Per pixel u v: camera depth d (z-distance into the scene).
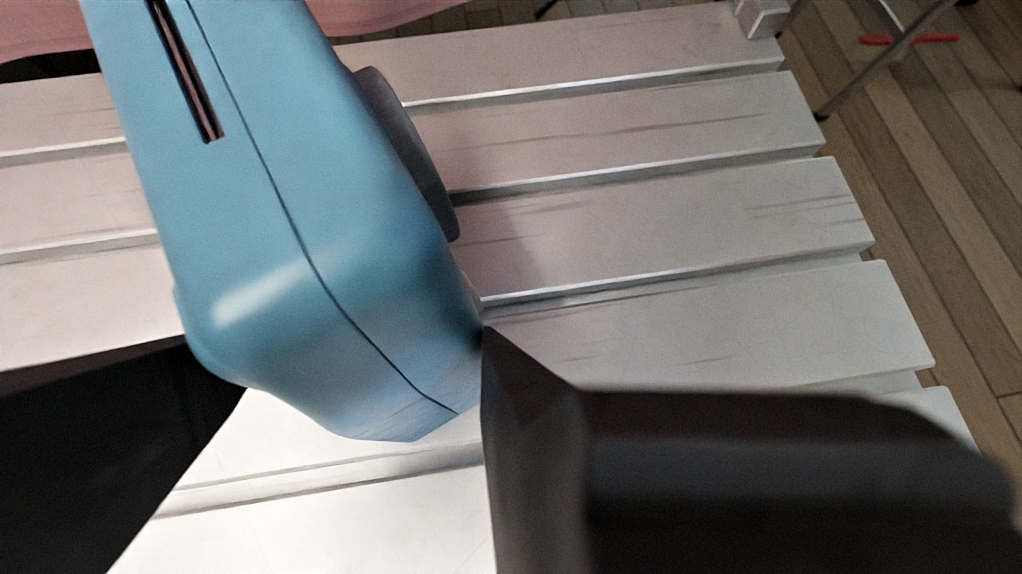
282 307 0.068
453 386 0.118
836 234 0.210
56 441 0.060
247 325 0.067
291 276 0.068
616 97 0.241
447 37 0.257
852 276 0.202
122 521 0.070
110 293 0.201
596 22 0.261
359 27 0.254
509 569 0.059
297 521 0.167
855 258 0.219
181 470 0.081
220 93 0.080
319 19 0.248
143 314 0.197
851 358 0.189
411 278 0.074
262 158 0.078
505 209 0.216
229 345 0.067
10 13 0.231
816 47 1.378
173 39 0.096
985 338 1.043
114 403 0.067
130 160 0.227
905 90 1.315
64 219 0.215
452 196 0.223
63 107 0.240
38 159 0.236
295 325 0.069
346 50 0.254
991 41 1.385
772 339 0.192
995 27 1.406
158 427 0.075
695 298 0.199
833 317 0.195
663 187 0.220
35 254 0.215
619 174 0.228
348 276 0.070
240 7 0.088
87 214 0.216
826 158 0.226
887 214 1.164
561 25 0.260
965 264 1.112
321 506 0.169
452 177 0.223
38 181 0.223
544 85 0.244
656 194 0.219
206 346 0.067
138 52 0.084
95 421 0.065
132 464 0.071
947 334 1.047
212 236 0.070
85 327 0.195
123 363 0.068
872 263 0.205
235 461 0.175
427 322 0.085
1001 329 1.051
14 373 0.061
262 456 0.176
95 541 0.066
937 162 1.222
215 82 0.081
